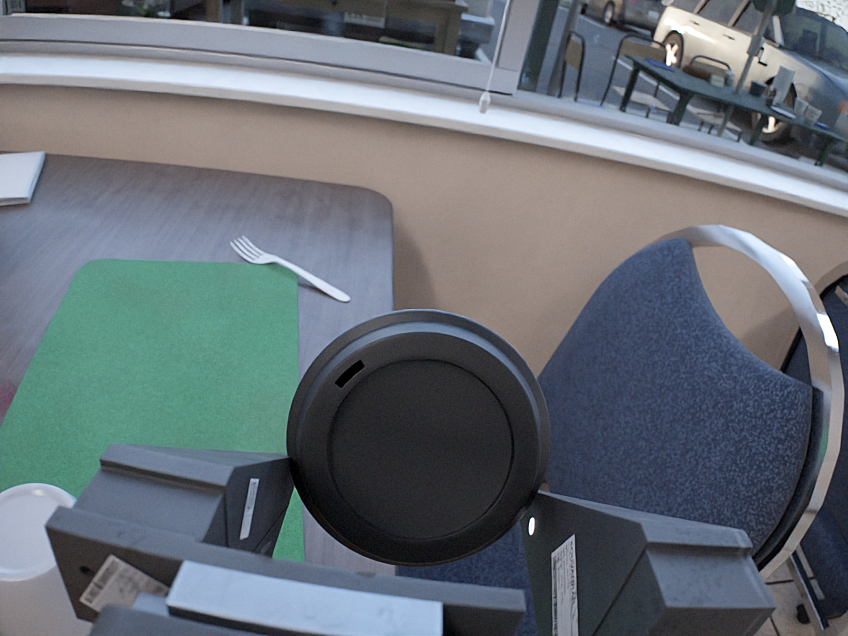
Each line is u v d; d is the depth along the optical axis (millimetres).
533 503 179
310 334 532
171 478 95
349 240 689
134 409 414
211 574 77
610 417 616
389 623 75
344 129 822
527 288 1022
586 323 712
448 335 162
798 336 853
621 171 888
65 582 83
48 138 785
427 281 1001
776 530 409
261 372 475
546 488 1375
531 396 169
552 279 1013
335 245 673
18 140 780
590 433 644
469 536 164
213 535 93
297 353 503
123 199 675
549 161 872
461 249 964
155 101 771
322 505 161
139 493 92
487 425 166
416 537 165
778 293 1064
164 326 497
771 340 1145
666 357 552
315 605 76
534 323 1074
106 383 428
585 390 676
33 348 443
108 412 406
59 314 480
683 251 587
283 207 728
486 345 166
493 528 165
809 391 408
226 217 682
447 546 164
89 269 542
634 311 621
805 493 393
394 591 81
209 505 93
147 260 574
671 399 530
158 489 94
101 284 527
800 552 1316
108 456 95
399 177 876
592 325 696
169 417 415
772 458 406
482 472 166
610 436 607
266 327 524
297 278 603
